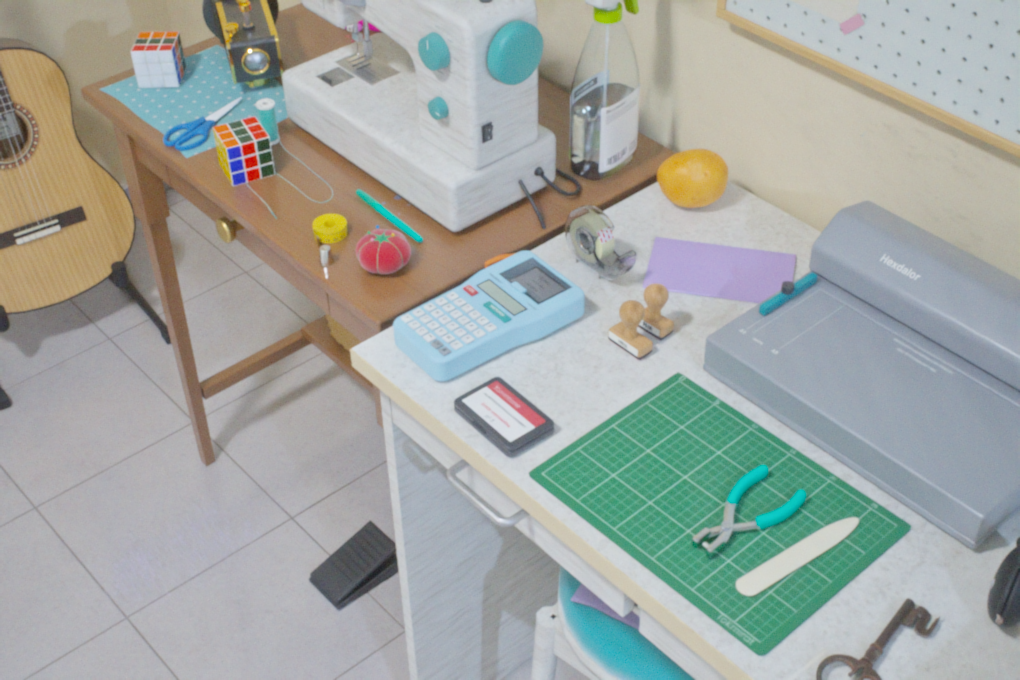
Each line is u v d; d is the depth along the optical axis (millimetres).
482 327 1489
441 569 1822
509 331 1489
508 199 1693
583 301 1535
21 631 2168
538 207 1714
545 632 1680
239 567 2258
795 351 1423
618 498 1339
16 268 2536
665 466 1371
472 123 1588
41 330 2723
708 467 1369
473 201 1651
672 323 1517
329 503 2362
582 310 1541
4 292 2539
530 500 1349
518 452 1386
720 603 1241
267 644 2140
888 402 1364
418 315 1502
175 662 2118
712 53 1695
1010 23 1331
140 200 2046
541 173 1702
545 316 1505
